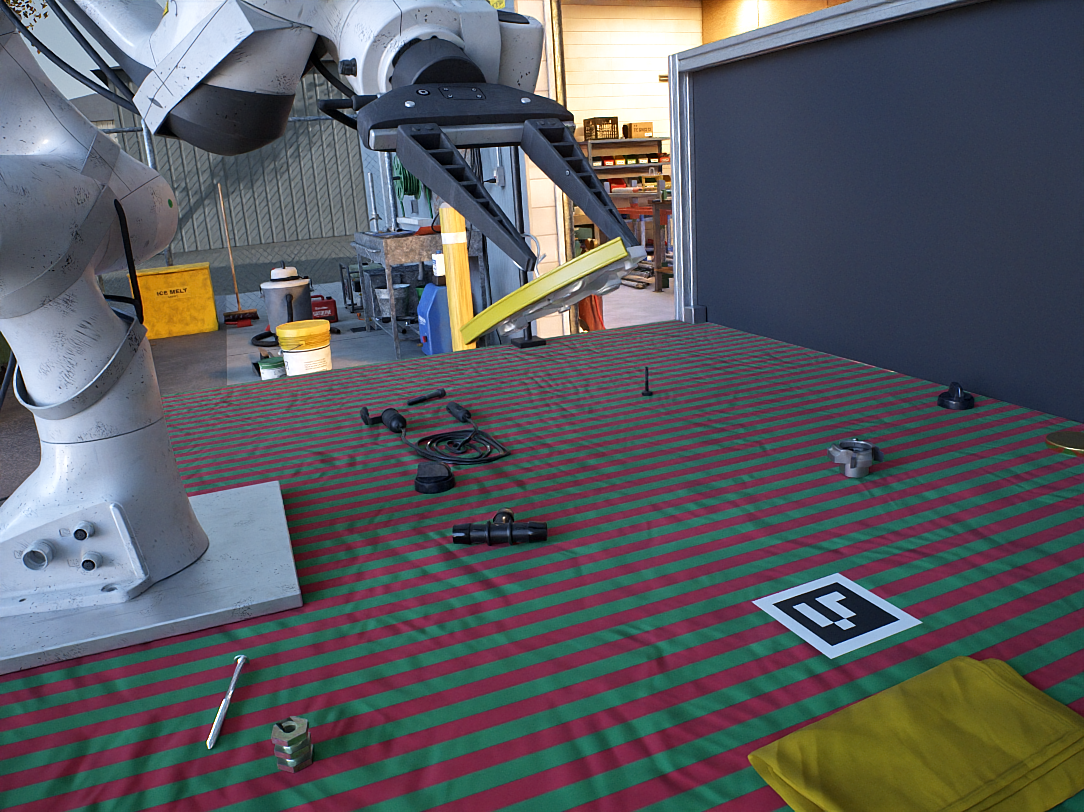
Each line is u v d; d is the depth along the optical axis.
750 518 0.798
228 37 0.474
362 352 5.622
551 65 4.302
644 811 0.440
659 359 1.482
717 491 0.870
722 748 0.484
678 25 10.223
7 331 0.636
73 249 0.622
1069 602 0.605
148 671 0.602
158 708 0.556
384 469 1.009
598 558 0.739
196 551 0.755
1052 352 1.017
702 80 1.654
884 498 0.820
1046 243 0.998
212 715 0.546
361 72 0.482
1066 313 0.989
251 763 0.497
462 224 4.428
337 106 0.447
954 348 1.167
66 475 0.678
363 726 0.527
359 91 0.496
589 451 1.023
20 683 0.593
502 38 0.510
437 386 1.398
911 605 0.622
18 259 0.583
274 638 0.640
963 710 0.485
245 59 0.491
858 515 0.786
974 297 1.118
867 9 1.168
